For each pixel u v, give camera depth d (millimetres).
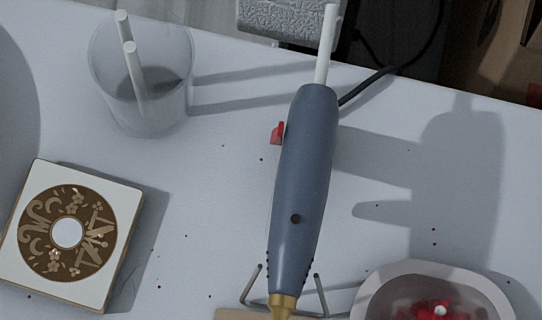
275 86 682
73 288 629
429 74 1485
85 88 679
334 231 655
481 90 959
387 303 637
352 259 650
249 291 643
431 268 632
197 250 650
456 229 656
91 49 687
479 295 631
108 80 681
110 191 647
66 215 642
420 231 656
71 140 669
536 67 824
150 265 646
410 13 1512
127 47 570
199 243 651
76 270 632
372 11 1512
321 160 577
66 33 690
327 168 581
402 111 678
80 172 650
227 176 664
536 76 839
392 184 664
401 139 673
